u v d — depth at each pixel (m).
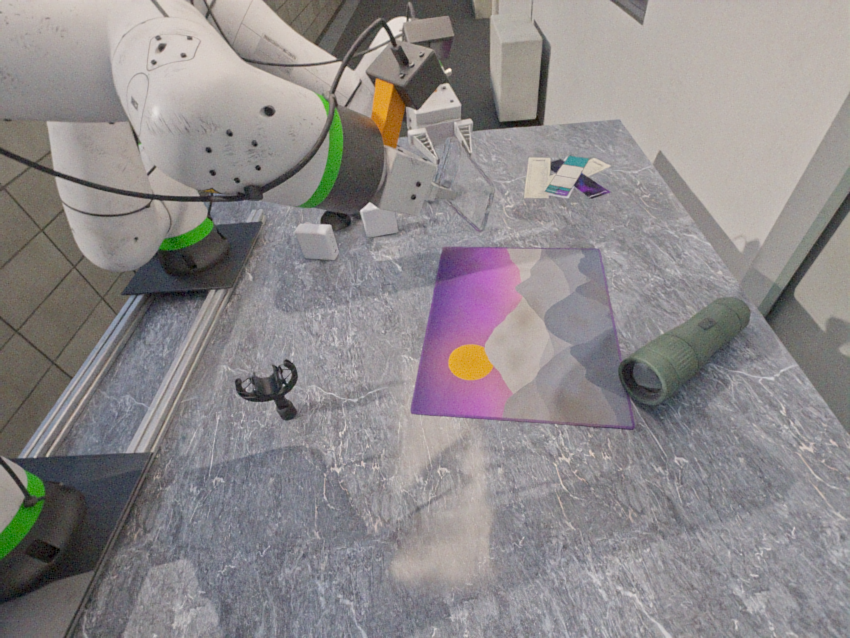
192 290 0.946
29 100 0.337
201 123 0.297
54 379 1.852
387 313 0.895
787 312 1.227
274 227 1.151
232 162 0.324
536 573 0.551
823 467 0.613
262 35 0.701
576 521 0.590
